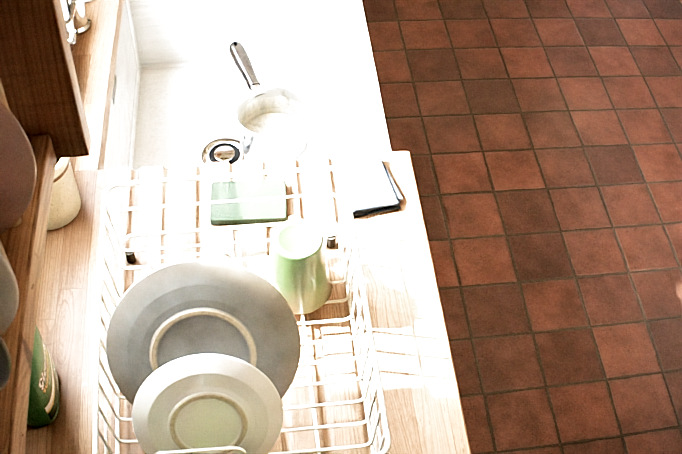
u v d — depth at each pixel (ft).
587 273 7.843
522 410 6.943
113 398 3.574
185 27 6.004
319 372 3.720
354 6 5.535
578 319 7.522
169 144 5.731
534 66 9.637
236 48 5.875
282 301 3.265
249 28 6.082
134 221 4.208
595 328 7.467
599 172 8.649
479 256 7.924
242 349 3.257
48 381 3.371
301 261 3.587
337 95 6.083
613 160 8.765
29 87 1.960
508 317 7.515
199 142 5.751
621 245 8.064
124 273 3.991
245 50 5.903
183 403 3.084
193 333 3.204
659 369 7.213
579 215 8.278
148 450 3.173
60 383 3.602
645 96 9.422
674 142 8.981
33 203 1.932
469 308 7.562
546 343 7.357
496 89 9.359
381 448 3.219
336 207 4.313
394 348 3.796
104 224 3.642
